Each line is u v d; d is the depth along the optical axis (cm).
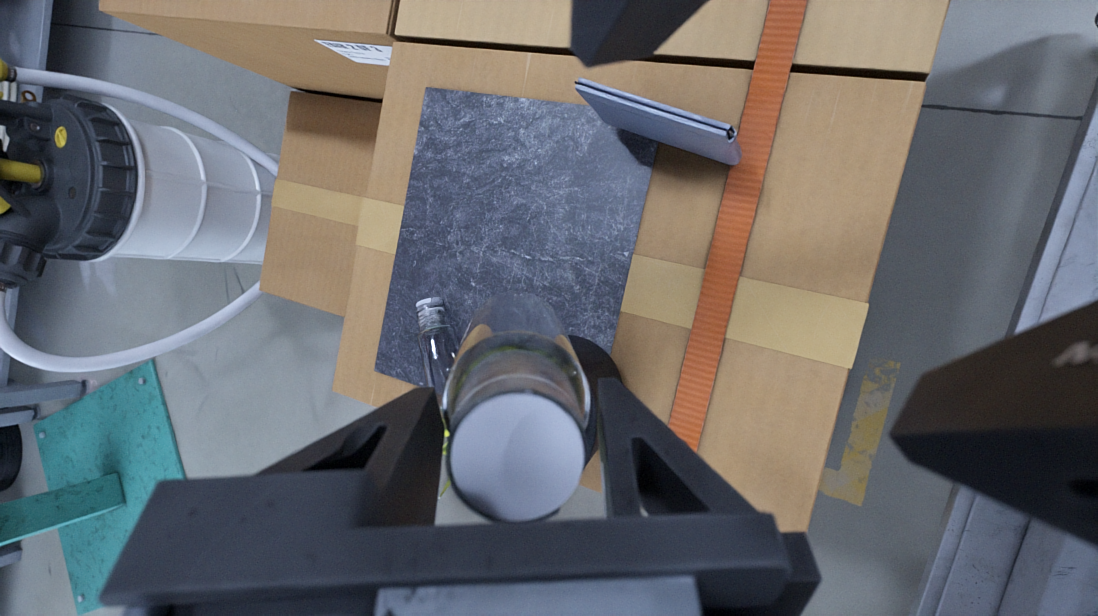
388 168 59.0
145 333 186.5
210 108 174.1
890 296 105.9
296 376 161.9
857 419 108.1
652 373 48.7
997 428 5.7
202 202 113.4
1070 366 5.9
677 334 47.8
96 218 98.4
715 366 46.3
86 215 97.9
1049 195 97.1
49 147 100.4
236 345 170.9
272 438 165.6
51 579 206.4
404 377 58.3
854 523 108.5
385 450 10.5
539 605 7.5
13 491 215.1
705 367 46.6
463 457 10.9
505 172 53.7
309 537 8.0
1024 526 80.5
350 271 99.8
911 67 41.3
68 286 201.7
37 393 184.5
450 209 56.0
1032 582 74.9
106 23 192.3
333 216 101.1
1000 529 81.5
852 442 108.5
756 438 45.5
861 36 42.5
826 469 110.2
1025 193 98.3
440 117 56.4
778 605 10.3
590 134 50.5
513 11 53.4
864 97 42.5
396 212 58.6
